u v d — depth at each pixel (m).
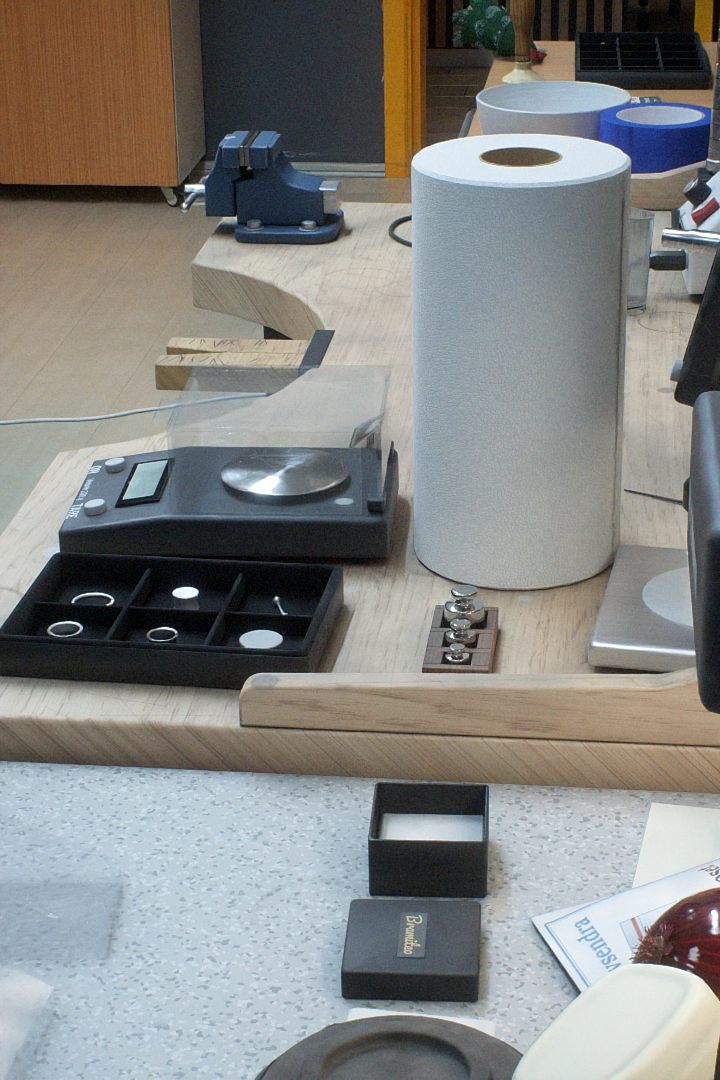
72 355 4.540
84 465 1.391
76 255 5.235
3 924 0.945
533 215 1.123
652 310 1.672
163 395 4.303
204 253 1.838
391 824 0.991
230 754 1.071
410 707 1.050
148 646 1.100
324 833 1.011
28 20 5.458
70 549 1.244
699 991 0.632
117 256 5.221
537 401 1.162
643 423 1.445
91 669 1.109
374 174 5.886
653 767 1.046
